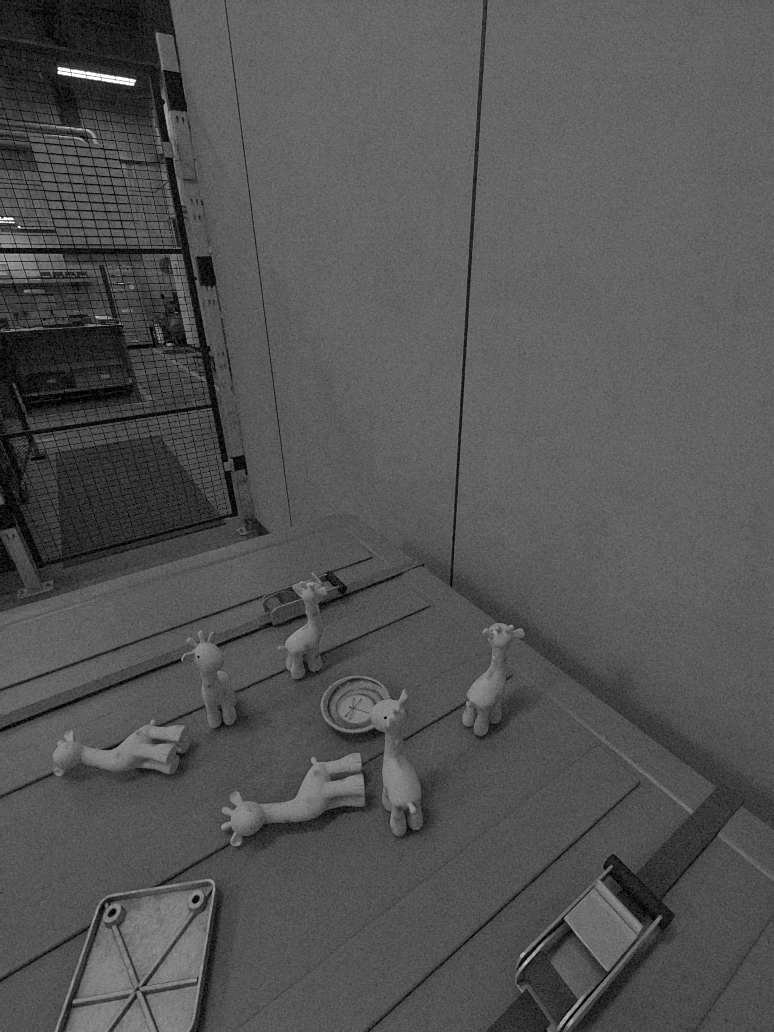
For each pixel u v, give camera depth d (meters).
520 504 0.937
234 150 1.633
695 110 0.538
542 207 0.727
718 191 0.540
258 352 1.978
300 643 0.686
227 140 1.660
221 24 1.462
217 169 1.813
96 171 1.881
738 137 0.513
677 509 0.677
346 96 1.050
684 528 0.676
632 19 0.565
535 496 0.898
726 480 0.613
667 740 0.796
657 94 0.564
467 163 0.823
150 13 7.809
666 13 0.536
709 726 0.725
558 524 0.869
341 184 1.155
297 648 0.685
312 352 1.544
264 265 1.682
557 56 0.648
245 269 1.848
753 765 0.684
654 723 0.809
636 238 0.626
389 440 1.288
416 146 0.913
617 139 0.613
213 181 1.884
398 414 1.216
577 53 0.626
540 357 0.804
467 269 0.888
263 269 1.699
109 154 1.882
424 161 0.906
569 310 0.735
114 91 9.179
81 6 8.115
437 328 1.003
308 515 2.000
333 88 1.081
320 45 1.079
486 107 0.762
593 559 0.824
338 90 1.068
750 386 0.564
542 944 0.395
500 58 0.719
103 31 8.857
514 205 0.767
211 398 2.420
